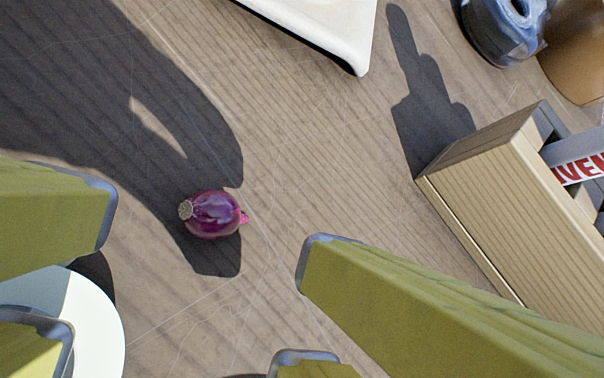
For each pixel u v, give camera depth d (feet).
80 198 0.194
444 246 0.655
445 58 0.858
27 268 0.171
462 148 0.649
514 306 0.174
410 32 0.816
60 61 0.417
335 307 0.213
